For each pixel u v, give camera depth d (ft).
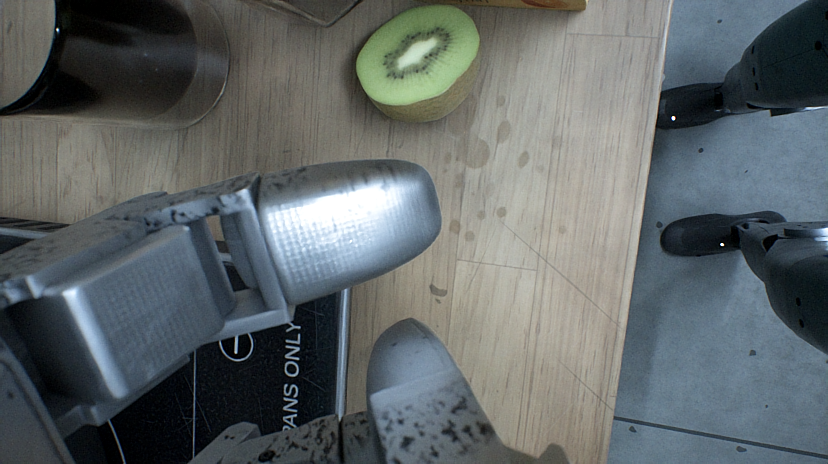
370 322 1.112
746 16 3.531
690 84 3.626
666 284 3.815
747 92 2.152
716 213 3.680
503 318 1.051
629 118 0.963
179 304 0.329
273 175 0.380
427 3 1.018
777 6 3.487
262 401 0.968
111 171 1.210
